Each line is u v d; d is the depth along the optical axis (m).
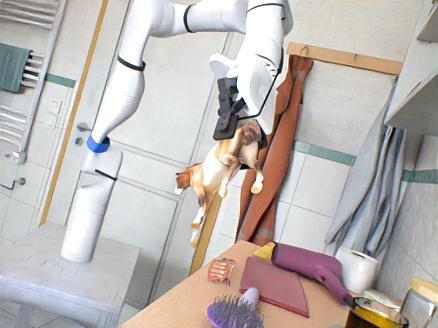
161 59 2.080
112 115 0.996
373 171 1.566
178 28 0.930
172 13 0.921
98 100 2.196
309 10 1.859
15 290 0.879
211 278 0.879
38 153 2.343
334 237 1.687
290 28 0.747
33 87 2.283
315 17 1.847
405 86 1.184
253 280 0.921
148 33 0.903
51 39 2.265
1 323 1.955
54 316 2.156
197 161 1.974
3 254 0.984
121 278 1.050
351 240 1.584
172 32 0.947
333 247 1.754
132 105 0.996
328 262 1.091
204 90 1.987
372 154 1.580
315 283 1.087
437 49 1.161
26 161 2.362
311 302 0.918
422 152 1.597
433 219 1.140
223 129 0.533
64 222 2.225
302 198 1.812
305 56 1.771
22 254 1.017
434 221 1.125
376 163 1.569
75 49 2.306
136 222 2.074
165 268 1.999
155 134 2.066
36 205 2.326
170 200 2.015
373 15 1.761
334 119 1.792
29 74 2.401
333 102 1.798
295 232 1.814
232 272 0.966
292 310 0.817
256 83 0.584
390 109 1.194
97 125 1.026
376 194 1.571
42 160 2.330
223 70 0.675
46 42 2.383
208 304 0.733
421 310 1.002
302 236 1.802
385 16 1.744
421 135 1.669
